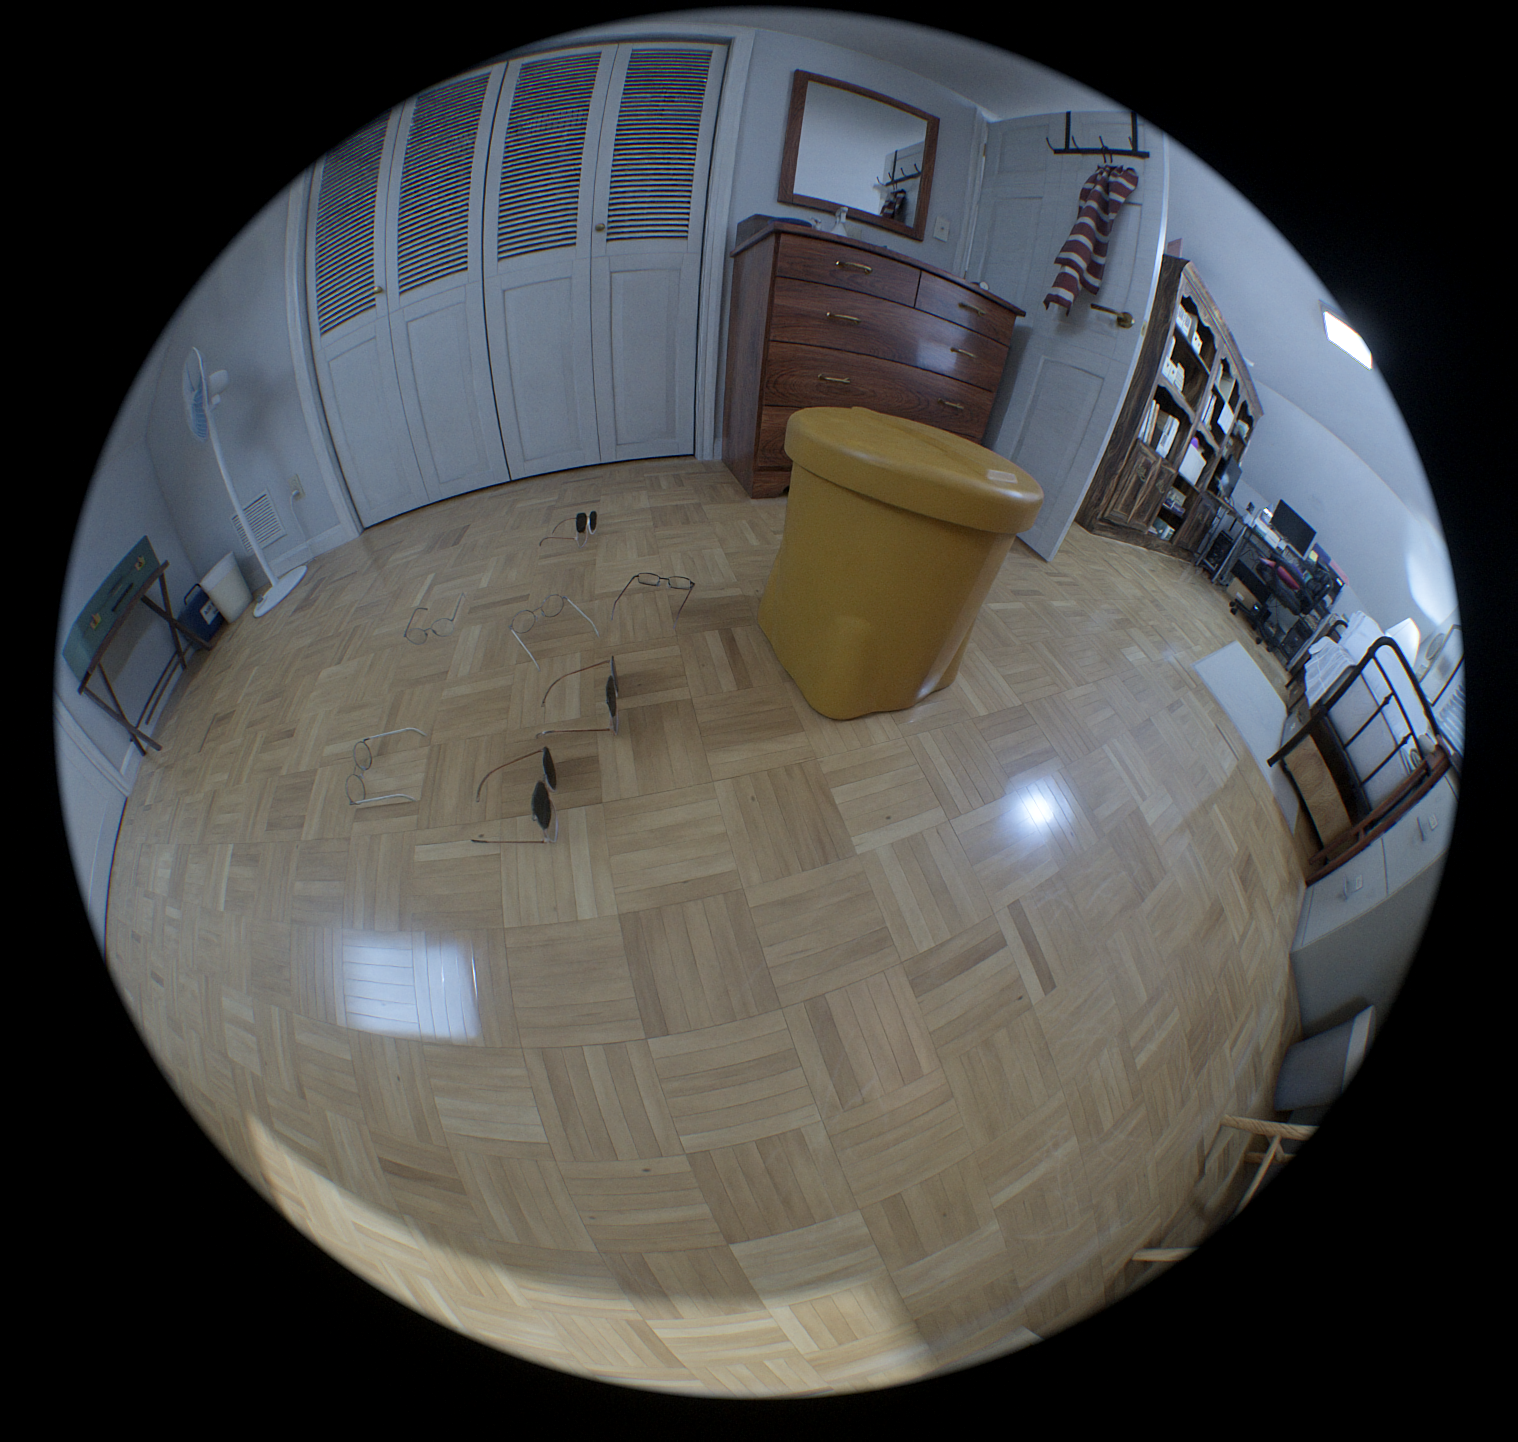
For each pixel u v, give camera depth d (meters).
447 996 0.295
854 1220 0.165
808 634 0.565
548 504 1.083
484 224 0.390
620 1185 0.187
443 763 0.497
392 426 0.827
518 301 0.701
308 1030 0.169
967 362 0.864
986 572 0.429
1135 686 0.771
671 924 0.408
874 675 0.551
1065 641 0.843
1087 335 0.596
